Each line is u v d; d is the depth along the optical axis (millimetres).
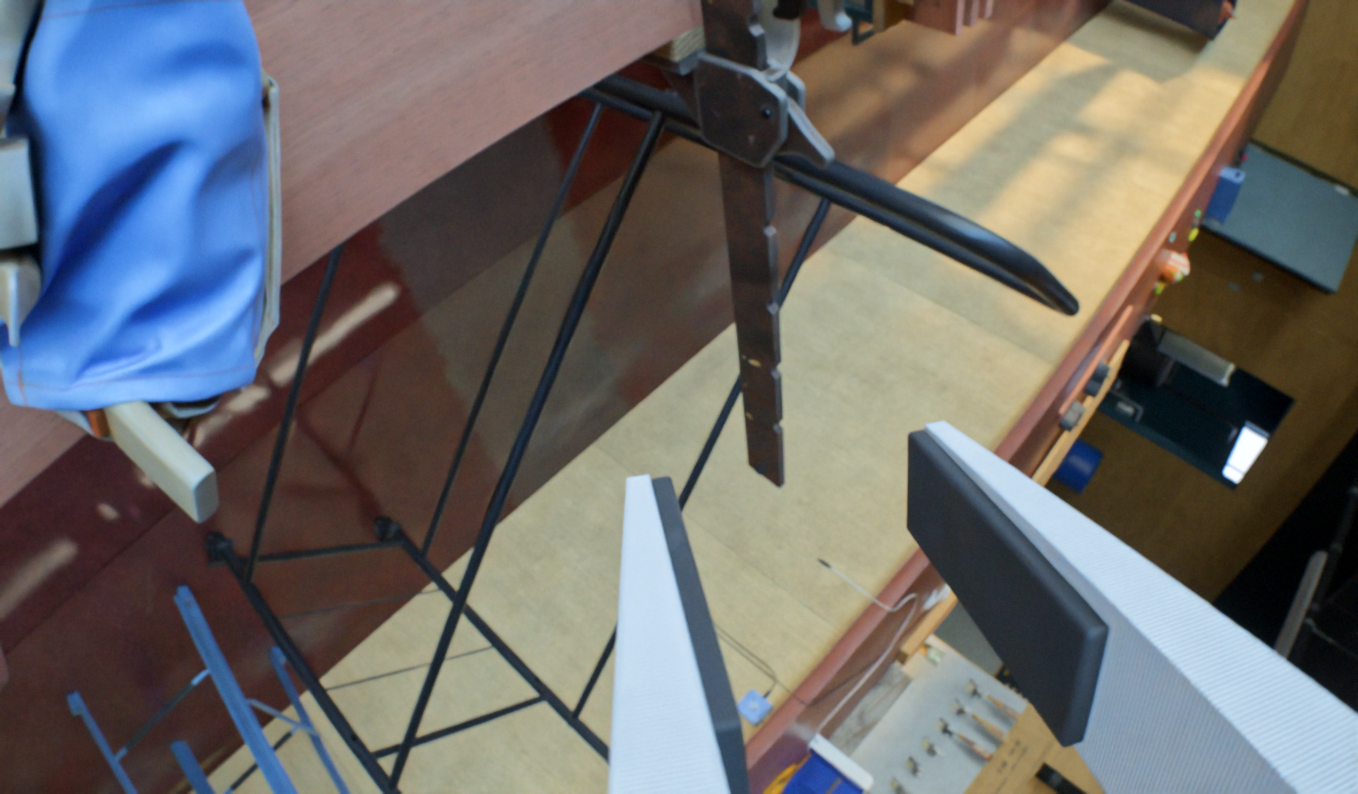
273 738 2065
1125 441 8651
